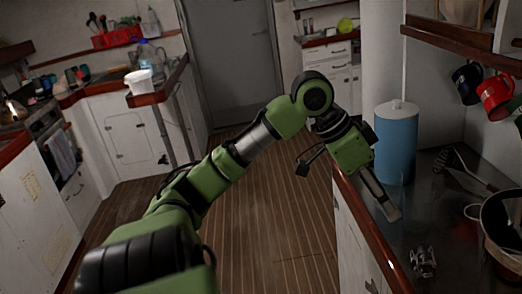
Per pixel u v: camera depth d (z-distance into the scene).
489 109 0.822
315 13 3.347
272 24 3.366
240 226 2.327
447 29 0.721
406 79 0.999
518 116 0.725
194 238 0.352
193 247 0.277
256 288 1.842
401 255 0.748
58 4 3.092
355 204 0.890
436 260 0.715
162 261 0.245
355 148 0.528
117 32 3.159
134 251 0.255
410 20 0.885
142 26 3.220
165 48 3.385
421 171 1.012
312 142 3.247
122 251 0.257
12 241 1.706
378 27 0.993
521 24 0.556
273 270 1.933
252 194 2.644
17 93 2.886
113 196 3.022
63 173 2.350
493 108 0.806
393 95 1.078
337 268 1.862
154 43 3.355
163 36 3.314
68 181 2.514
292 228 2.212
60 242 2.145
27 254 1.801
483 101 0.846
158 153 3.138
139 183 3.149
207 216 2.499
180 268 0.245
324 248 2.009
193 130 3.058
